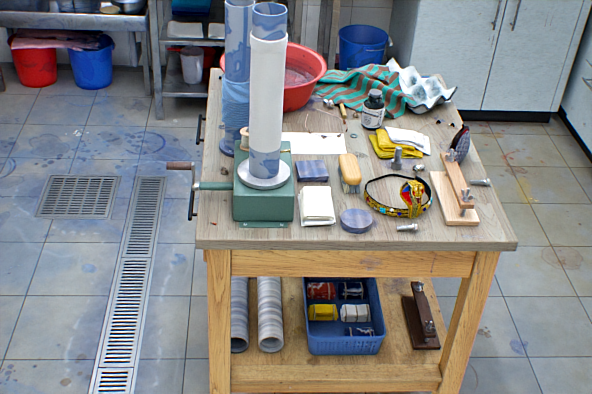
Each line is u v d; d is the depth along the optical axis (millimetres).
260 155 1703
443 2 3361
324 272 1837
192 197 1959
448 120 2226
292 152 2023
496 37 3484
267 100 1612
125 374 2356
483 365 2477
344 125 2164
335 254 1802
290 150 1881
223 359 2002
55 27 3584
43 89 3840
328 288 2341
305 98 2204
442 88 2326
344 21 4024
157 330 2518
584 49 3573
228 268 1796
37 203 3051
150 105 3774
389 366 2141
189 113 3729
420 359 2170
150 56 4038
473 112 3804
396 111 2245
